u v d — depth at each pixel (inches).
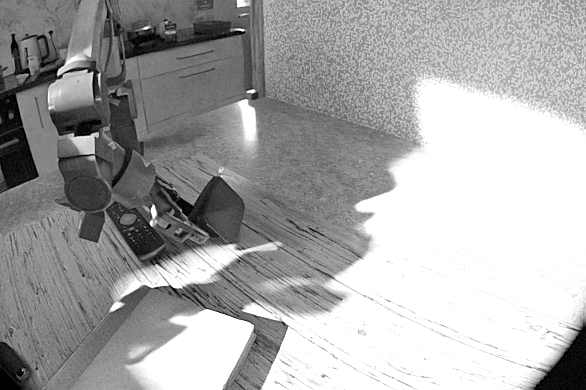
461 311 13.05
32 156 57.22
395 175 25.84
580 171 18.64
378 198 23.15
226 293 15.69
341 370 11.21
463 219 19.95
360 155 29.14
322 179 25.82
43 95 55.03
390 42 29.65
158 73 74.90
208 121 37.15
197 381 9.92
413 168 26.67
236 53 90.58
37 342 10.51
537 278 13.49
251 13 39.70
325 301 15.07
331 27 33.80
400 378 10.31
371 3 29.56
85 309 13.50
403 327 12.95
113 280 15.81
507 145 24.01
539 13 18.31
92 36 15.37
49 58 71.38
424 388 9.51
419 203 22.19
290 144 31.50
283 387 10.58
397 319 13.47
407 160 27.95
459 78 25.82
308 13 35.22
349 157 28.88
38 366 9.15
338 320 13.88
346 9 31.75
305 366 11.57
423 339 12.05
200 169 27.42
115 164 15.22
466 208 21.01
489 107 24.46
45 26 67.64
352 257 17.87
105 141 15.08
